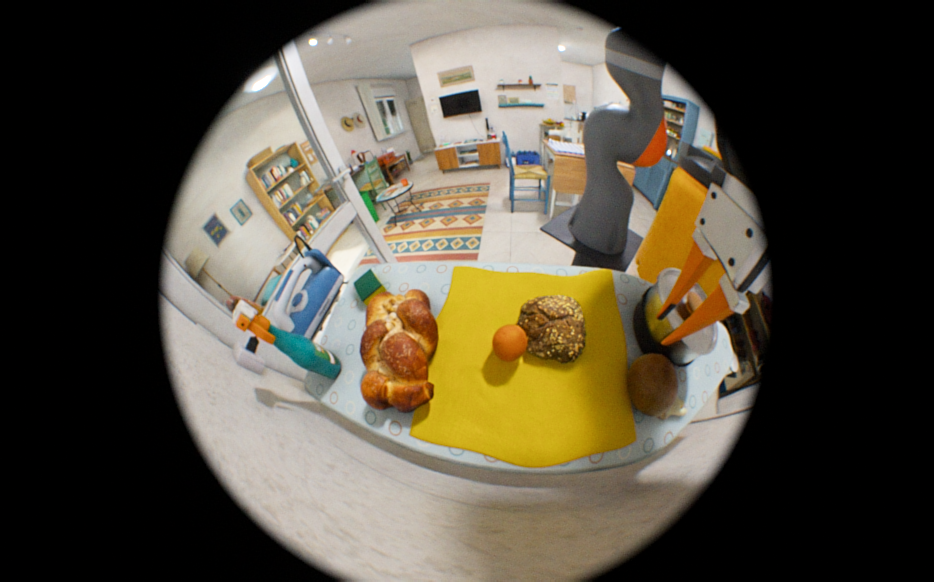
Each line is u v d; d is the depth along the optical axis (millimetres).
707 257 67
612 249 475
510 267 363
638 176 1863
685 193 496
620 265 450
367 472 145
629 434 152
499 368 258
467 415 227
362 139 2648
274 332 184
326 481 89
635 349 219
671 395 115
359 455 184
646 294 222
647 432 141
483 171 2903
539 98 1799
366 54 952
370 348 240
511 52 1166
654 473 102
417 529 70
